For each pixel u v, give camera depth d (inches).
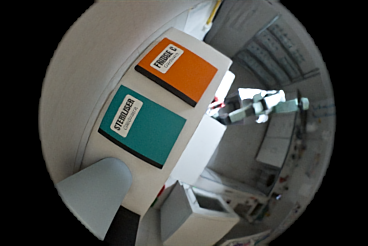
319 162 32.07
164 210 31.37
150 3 5.84
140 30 8.16
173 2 8.06
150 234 20.59
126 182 8.31
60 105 4.06
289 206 36.97
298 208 27.33
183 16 12.88
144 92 11.23
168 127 10.92
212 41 83.32
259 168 87.34
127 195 9.83
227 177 75.48
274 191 49.92
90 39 3.92
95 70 6.38
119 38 6.56
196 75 11.92
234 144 82.93
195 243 18.00
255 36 50.48
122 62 9.34
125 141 9.96
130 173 10.01
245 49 68.04
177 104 11.83
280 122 75.08
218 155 79.59
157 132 10.68
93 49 4.82
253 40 54.53
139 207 9.92
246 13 40.05
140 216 9.51
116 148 10.17
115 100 10.02
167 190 37.96
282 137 67.83
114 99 10.00
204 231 18.96
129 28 6.65
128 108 10.26
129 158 10.38
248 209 44.54
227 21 54.09
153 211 34.21
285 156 54.66
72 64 3.71
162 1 6.68
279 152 62.54
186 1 9.62
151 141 10.49
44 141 2.58
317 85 41.18
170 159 11.24
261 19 38.97
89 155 9.28
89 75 6.00
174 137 10.96
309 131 51.10
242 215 42.13
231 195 43.08
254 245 17.19
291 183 49.84
